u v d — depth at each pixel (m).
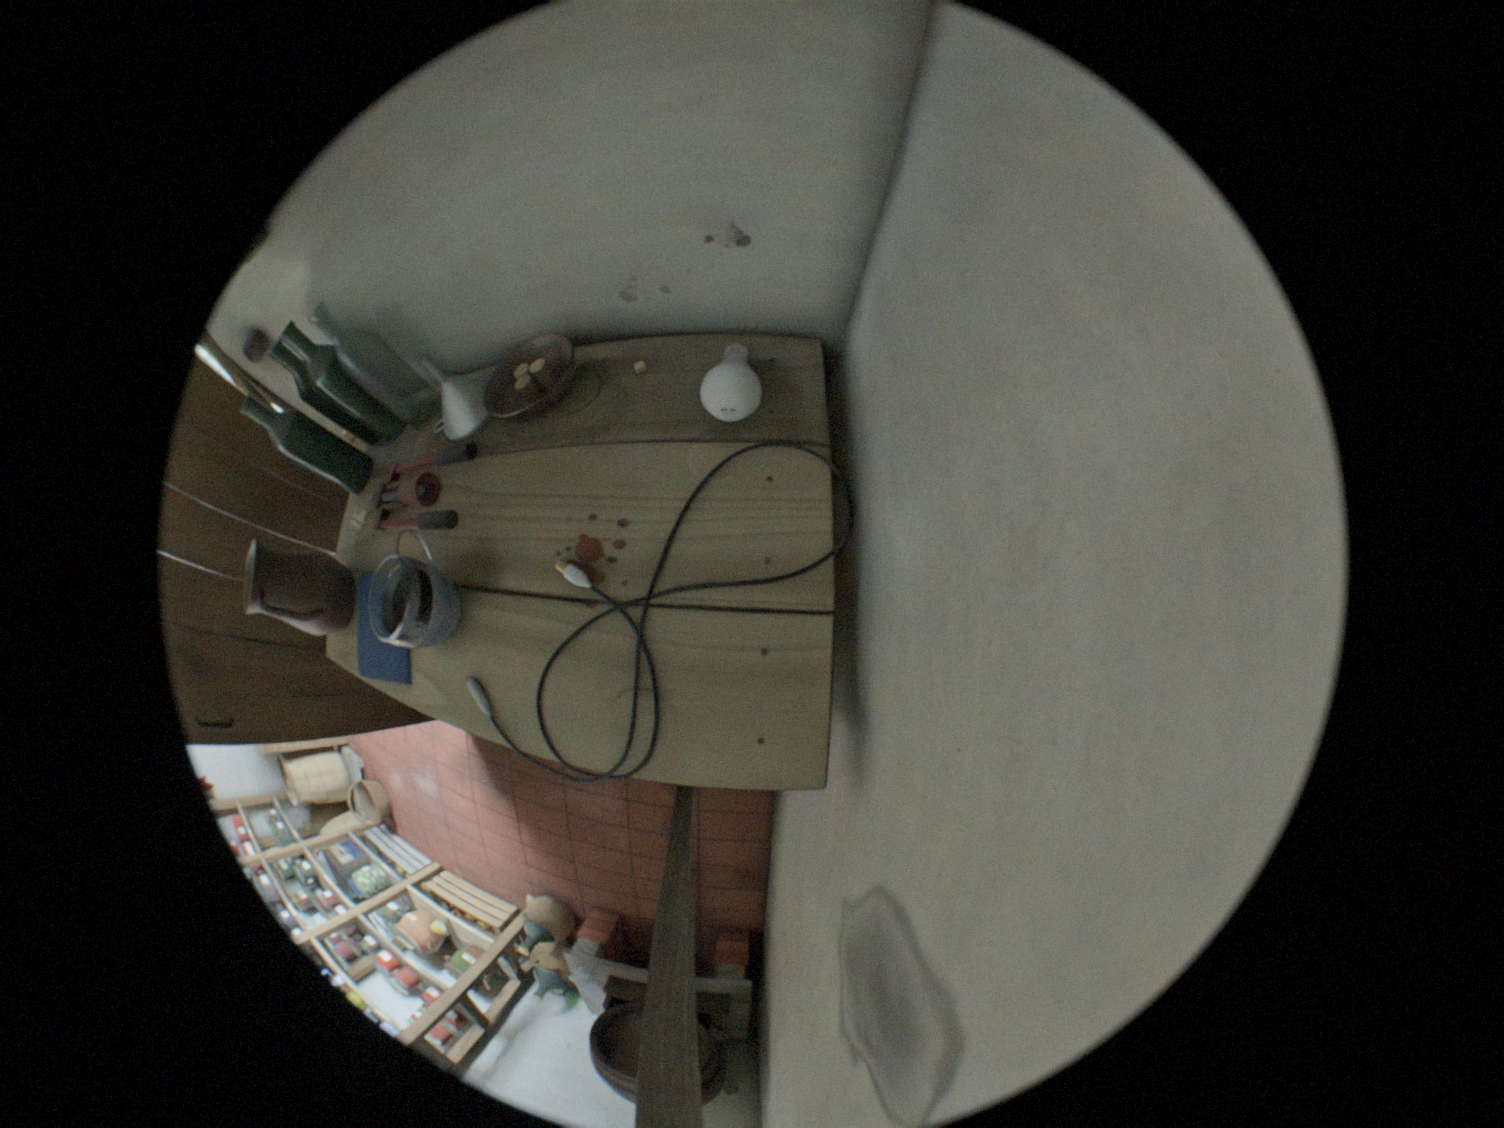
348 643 0.260
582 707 0.264
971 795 0.109
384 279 0.140
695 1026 0.218
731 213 0.205
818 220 0.208
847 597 0.355
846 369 0.356
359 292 0.129
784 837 0.640
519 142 0.079
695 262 0.262
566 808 0.914
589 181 0.148
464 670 0.266
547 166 0.117
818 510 0.305
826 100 0.081
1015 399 0.100
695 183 0.170
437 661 0.266
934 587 0.175
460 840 0.817
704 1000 0.441
